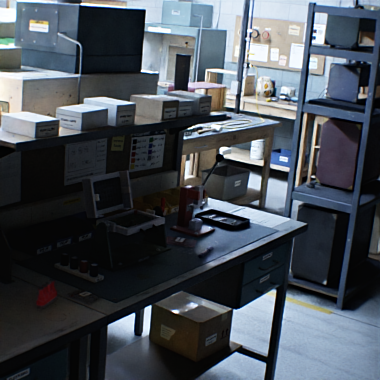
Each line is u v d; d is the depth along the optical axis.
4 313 2.206
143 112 3.269
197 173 7.377
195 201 3.158
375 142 5.215
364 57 4.431
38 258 2.693
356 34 4.607
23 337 2.063
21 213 2.918
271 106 8.188
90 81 3.390
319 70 8.469
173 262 2.789
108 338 4.080
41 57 3.500
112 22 3.533
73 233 2.909
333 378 3.838
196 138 5.764
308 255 4.975
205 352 3.549
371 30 4.818
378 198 4.956
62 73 3.362
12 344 2.014
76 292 2.424
